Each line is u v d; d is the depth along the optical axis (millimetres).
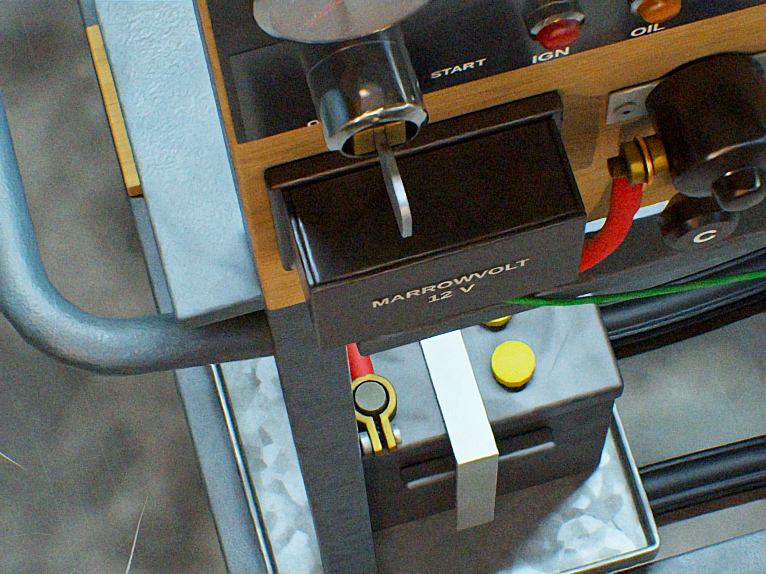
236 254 890
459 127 736
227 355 947
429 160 734
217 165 902
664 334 1674
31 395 1690
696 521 1646
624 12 695
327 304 733
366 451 1249
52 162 1753
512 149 735
